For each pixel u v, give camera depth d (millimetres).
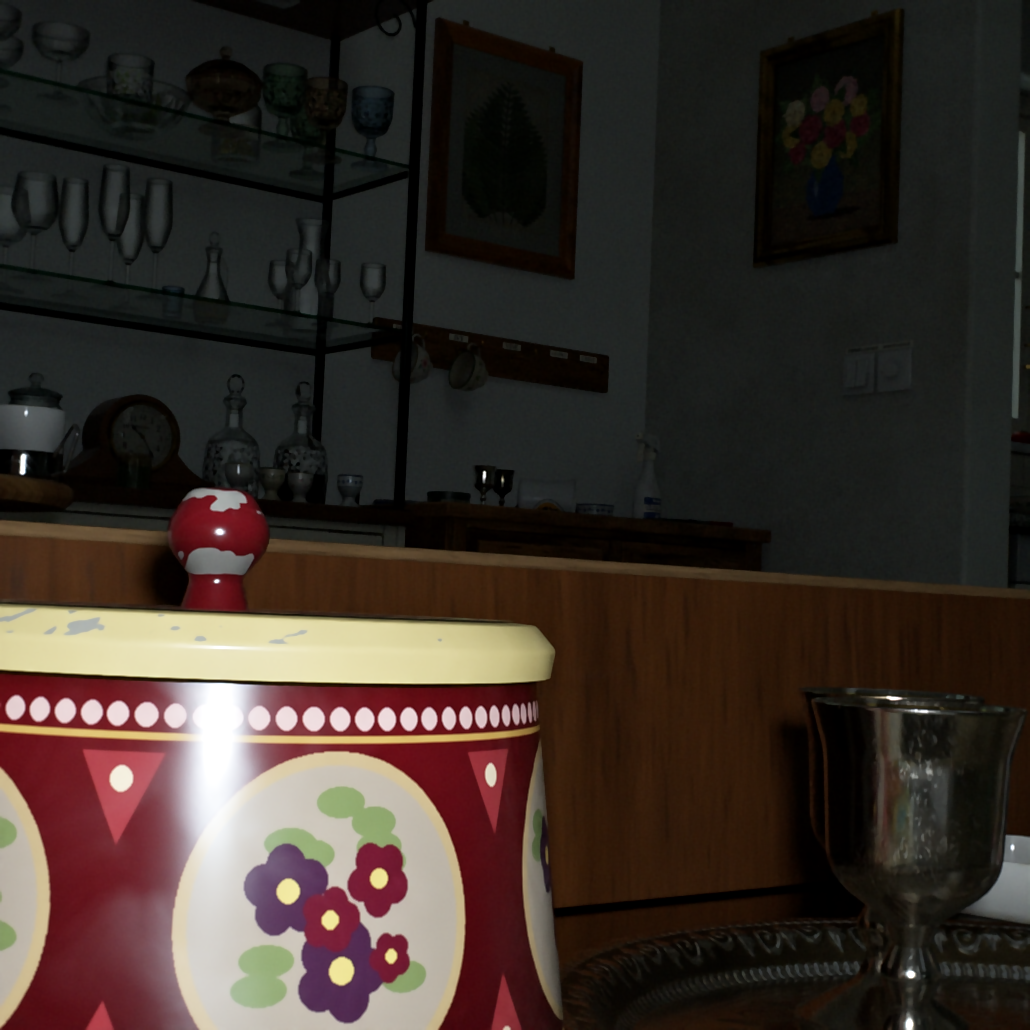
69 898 294
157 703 299
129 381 3311
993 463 3453
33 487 1264
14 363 3168
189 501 366
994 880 407
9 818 299
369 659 308
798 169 3801
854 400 3639
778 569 3777
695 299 4043
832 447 3678
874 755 402
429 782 317
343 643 306
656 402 4125
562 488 3661
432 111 3766
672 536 3607
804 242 3760
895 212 3573
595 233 4065
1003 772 405
